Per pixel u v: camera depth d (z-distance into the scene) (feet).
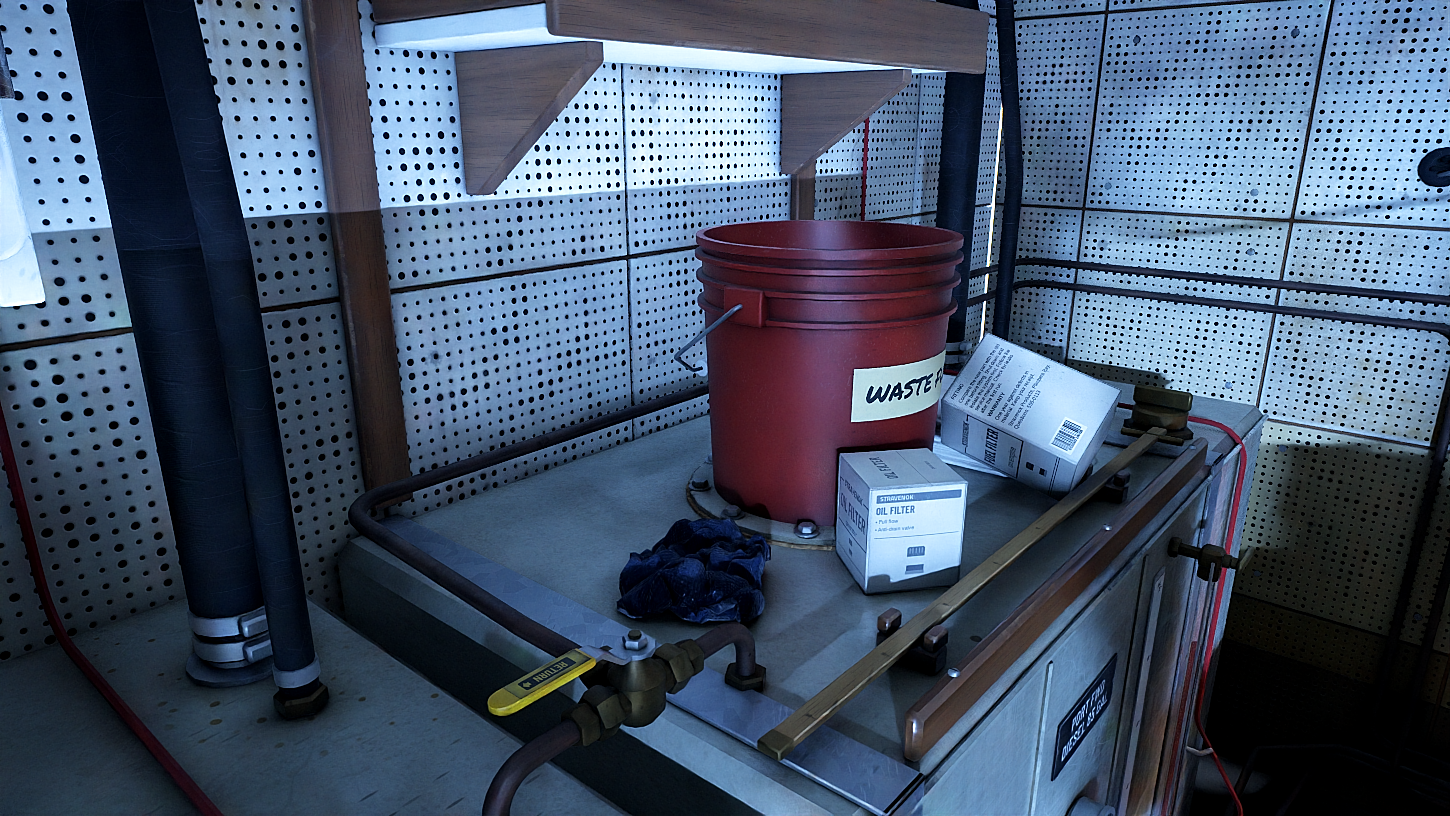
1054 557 2.408
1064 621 2.144
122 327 2.032
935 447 3.089
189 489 1.749
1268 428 4.642
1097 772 2.654
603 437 3.253
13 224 1.053
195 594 1.825
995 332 4.029
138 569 2.156
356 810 1.520
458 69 2.502
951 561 2.232
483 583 2.245
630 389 3.311
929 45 3.015
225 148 1.496
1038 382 2.647
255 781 1.587
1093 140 4.874
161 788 1.570
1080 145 4.922
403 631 2.326
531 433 2.995
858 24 2.686
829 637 2.032
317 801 1.540
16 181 1.051
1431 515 4.277
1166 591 2.895
